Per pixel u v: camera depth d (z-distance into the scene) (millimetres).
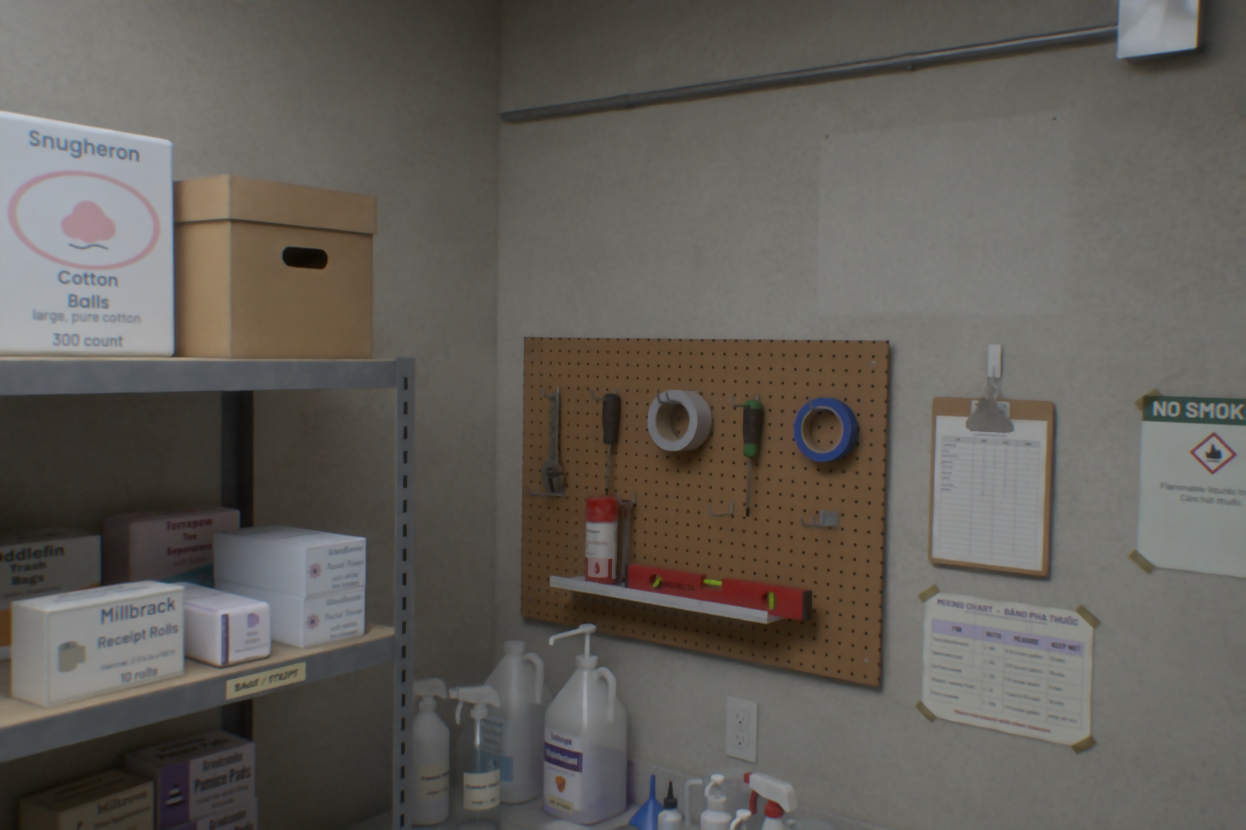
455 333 2590
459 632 2641
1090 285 1917
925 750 2111
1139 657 1893
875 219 2133
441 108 2529
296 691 2306
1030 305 1975
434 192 2524
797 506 2220
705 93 2338
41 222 1554
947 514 2055
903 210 2101
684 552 2376
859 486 2143
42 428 1902
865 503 2137
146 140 1667
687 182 2370
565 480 2554
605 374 2479
